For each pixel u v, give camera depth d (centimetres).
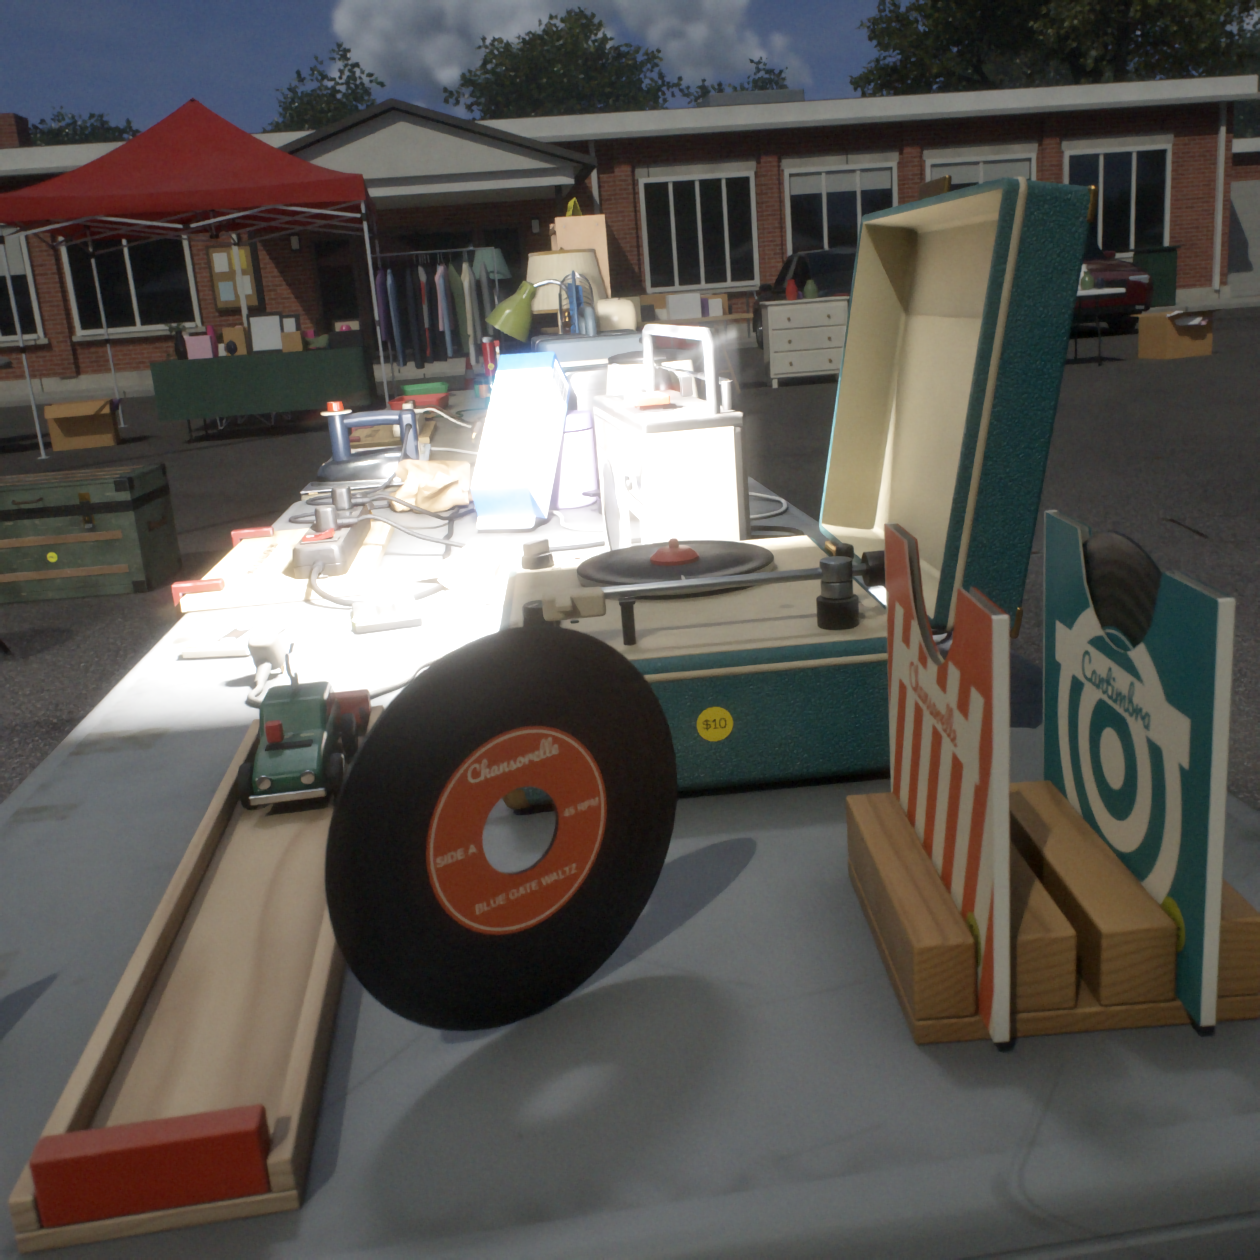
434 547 159.6
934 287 93.0
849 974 54.9
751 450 790.0
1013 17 3431.5
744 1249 40.3
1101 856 54.3
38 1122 48.8
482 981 51.3
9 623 463.2
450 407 378.7
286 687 81.9
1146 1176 41.9
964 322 85.6
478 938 50.9
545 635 50.8
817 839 68.3
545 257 347.9
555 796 52.3
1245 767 252.9
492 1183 43.5
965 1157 43.0
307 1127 45.6
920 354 95.1
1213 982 47.1
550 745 51.8
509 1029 52.6
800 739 73.8
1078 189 67.4
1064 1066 47.5
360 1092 49.1
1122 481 584.1
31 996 58.1
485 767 49.8
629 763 54.8
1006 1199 41.4
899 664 59.9
